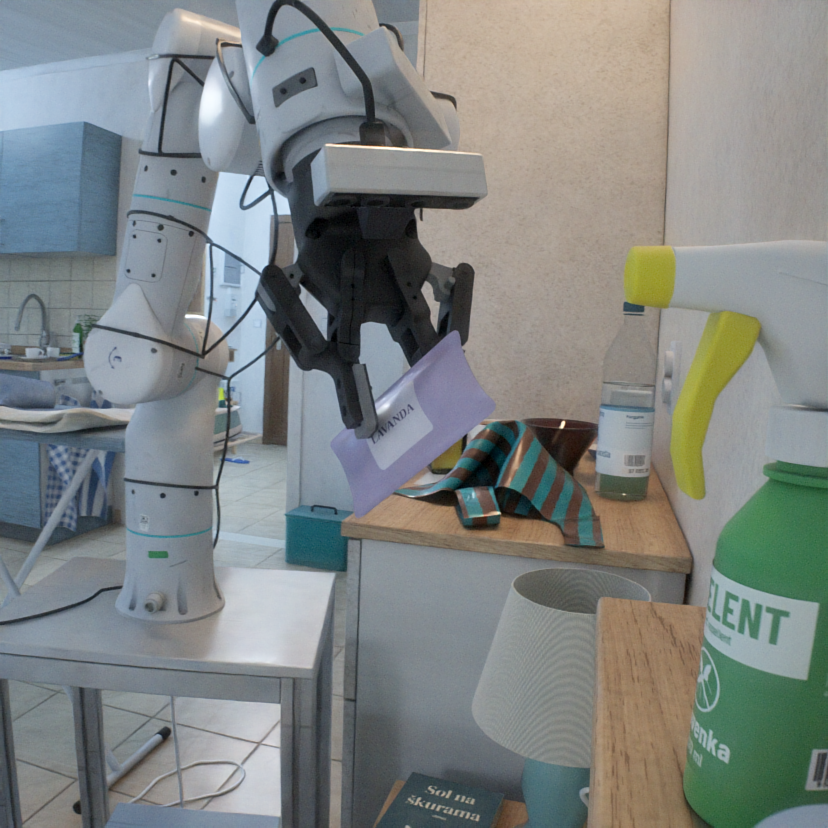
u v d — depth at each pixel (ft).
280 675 2.856
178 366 3.022
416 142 1.559
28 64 12.270
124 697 6.696
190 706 6.645
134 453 3.187
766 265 0.666
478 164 1.262
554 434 4.119
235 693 2.869
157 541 3.193
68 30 10.790
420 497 3.712
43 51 11.661
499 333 5.687
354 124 1.419
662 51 5.176
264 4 1.510
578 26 5.321
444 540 3.075
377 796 3.300
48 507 10.984
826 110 1.377
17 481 10.943
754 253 0.669
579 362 5.544
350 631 3.267
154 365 2.881
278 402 21.956
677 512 3.531
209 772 5.611
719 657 0.713
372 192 1.184
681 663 1.127
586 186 5.418
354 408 1.284
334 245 1.389
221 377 3.401
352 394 1.295
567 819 2.421
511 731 2.282
